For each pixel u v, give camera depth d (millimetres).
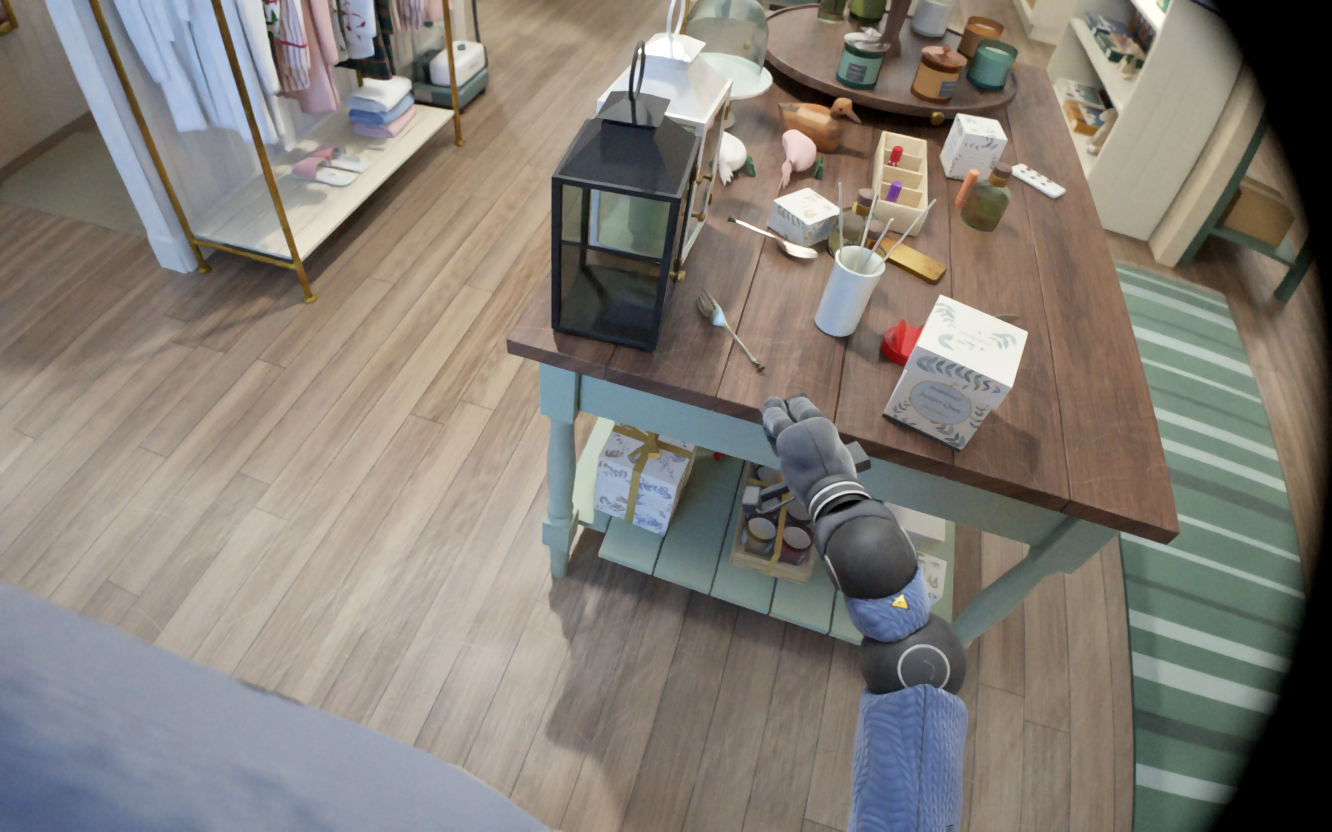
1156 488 776
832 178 1224
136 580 1545
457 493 1708
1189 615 1453
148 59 1784
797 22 1588
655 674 1414
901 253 1063
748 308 988
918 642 538
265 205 2286
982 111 1309
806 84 1380
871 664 560
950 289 1020
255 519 1658
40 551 1589
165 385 1951
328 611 1504
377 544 1614
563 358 932
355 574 1564
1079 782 1236
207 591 1531
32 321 2146
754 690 1390
